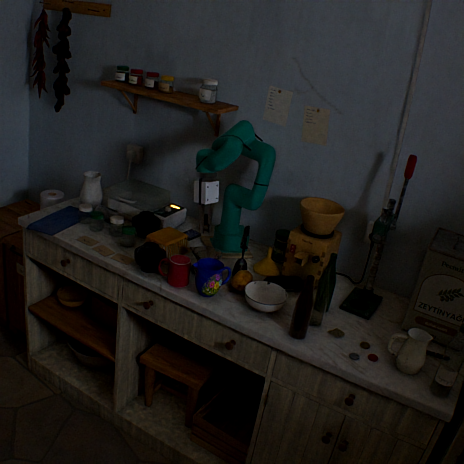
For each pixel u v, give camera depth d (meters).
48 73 2.878
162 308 1.991
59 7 2.684
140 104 2.581
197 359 2.319
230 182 2.419
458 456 1.449
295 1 2.032
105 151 2.791
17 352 2.761
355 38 1.947
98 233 2.276
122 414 2.333
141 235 2.288
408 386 1.561
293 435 1.814
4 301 2.874
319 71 2.060
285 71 2.137
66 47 2.656
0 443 2.164
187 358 2.317
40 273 2.505
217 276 1.878
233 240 2.226
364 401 1.622
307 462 1.812
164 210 2.400
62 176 3.027
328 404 1.700
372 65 1.941
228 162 1.960
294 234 2.046
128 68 2.465
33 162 3.139
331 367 1.635
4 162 3.011
